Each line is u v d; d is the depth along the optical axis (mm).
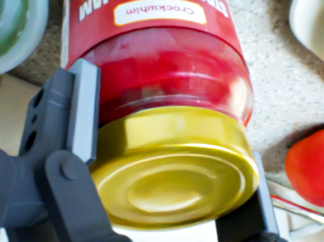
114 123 131
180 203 151
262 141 319
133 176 134
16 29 196
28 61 232
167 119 126
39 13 181
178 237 264
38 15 182
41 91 129
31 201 98
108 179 134
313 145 295
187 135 124
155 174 135
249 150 136
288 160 309
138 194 143
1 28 199
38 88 243
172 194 144
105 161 126
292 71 262
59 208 96
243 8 220
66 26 169
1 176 91
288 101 285
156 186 139
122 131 128
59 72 128
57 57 232
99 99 127
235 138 132
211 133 127
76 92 124
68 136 116
